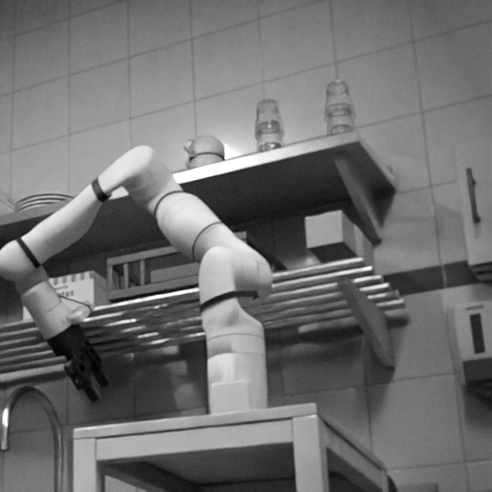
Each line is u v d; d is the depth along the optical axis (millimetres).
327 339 2718
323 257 2549
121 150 3207
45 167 3327
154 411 2890
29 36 3527
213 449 1537
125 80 3281
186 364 2887
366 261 2597
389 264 2700
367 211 2654
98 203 2198
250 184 2712
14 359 3016
